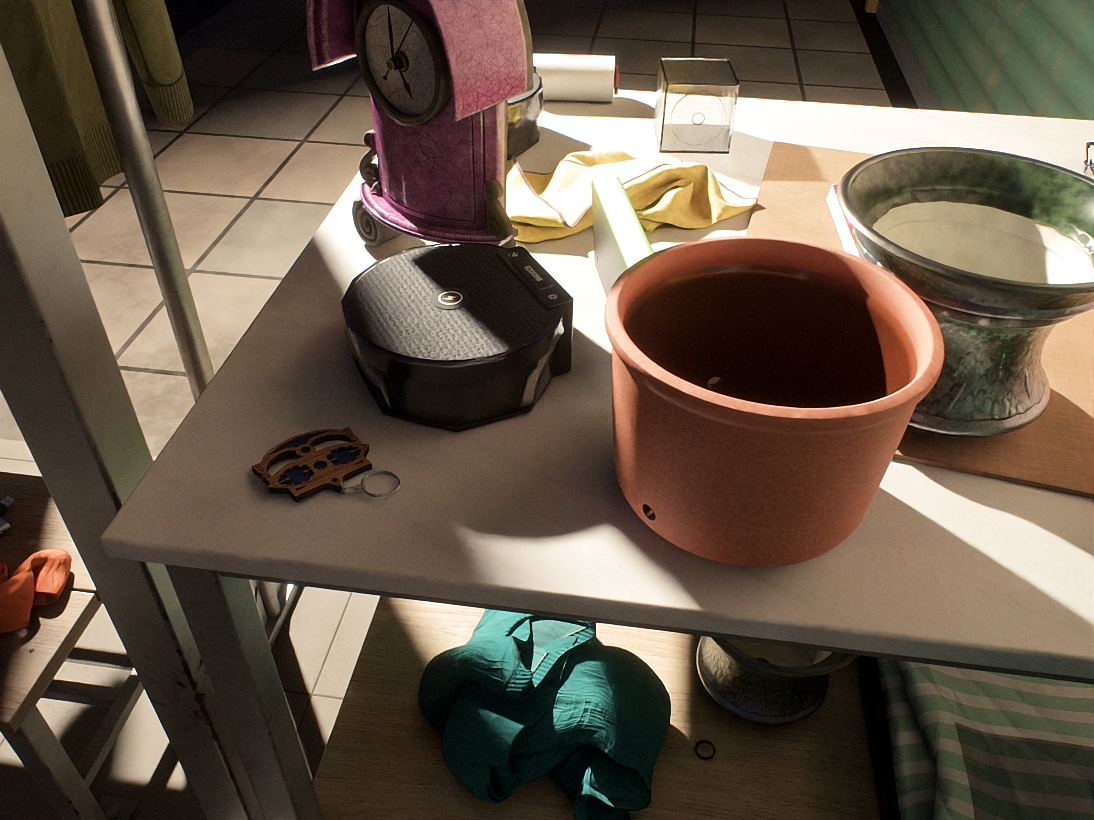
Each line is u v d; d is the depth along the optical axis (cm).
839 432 43.3
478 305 62.5
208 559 53.5
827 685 98.9
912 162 62.1
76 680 133.1
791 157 96.2
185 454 59.6
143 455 62.6
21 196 48.1
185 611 60.9
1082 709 92.5
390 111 70.0
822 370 57.5
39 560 101.8
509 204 85.1
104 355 56.9
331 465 58.0
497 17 63.7
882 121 105.4
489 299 63.1
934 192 62.8
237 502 56.3
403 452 60.1
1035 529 55.5
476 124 68.1
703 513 48.6
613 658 92.2
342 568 52.4
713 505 47.8
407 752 95.1
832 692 101.4
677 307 56.2
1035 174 61.0
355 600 145.2
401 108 70.0
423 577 52.0
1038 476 58.6
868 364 54.0
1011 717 91.4
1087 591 51.8
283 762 73.5
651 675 93.7
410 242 81.8
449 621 108.1
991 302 51.1
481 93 64.6
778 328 57.9
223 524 54.9
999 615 50.4
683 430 45.6
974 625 49.9
